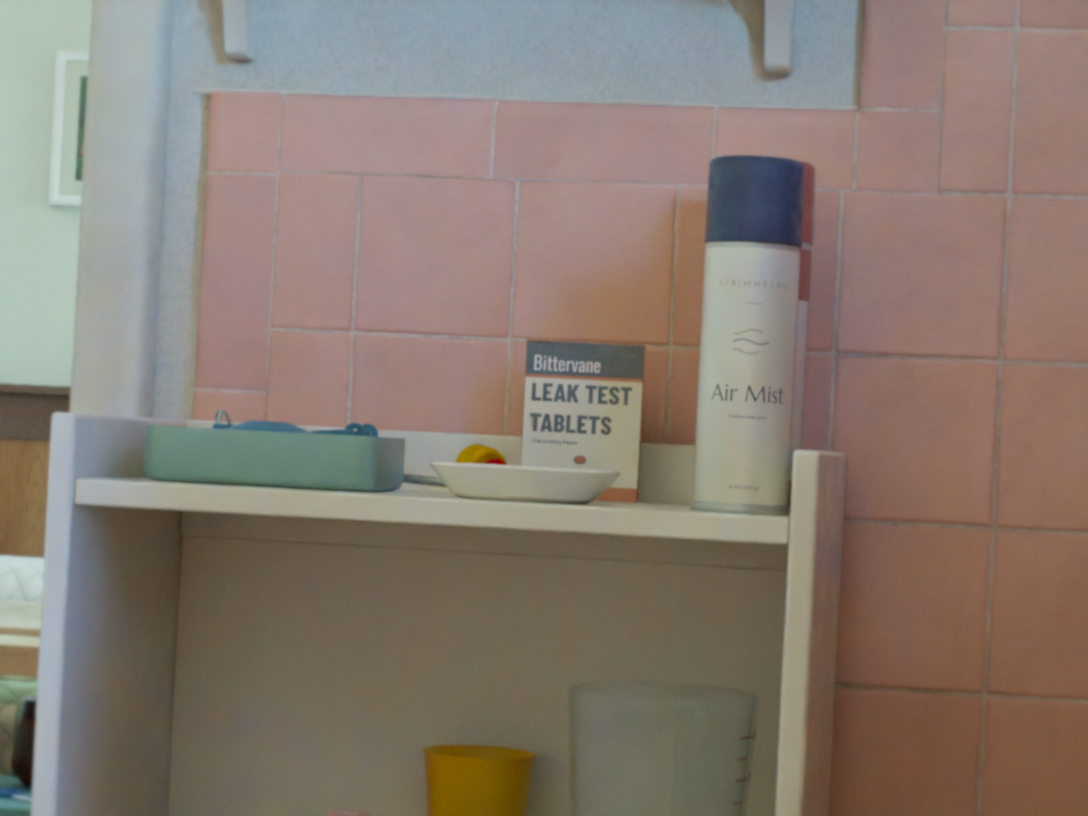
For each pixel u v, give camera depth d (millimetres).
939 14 1846
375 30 1934
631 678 1853
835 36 1878
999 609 1830
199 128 1955
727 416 1653
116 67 1945
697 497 1667
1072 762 1819
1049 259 1830
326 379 1913
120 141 1941
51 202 6705
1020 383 1831
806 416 1855
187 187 1955
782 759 1608
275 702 1896
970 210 1839
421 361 1902
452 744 1874
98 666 1753
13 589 6125
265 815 1895
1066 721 1820
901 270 1846
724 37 1891
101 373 1941
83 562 1716
